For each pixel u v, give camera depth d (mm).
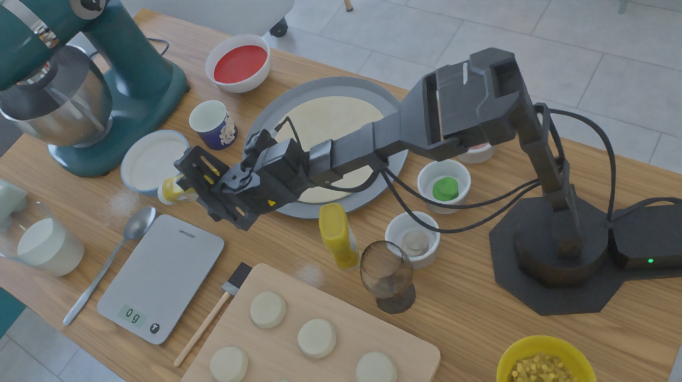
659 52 2127
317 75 1207
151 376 938
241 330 922
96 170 1177
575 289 844
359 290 932
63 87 1227
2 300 2230
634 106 2033
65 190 1203
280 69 1242
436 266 923
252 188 713
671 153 1907
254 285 959
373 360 823
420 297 902
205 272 997
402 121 602
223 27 1758
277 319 895
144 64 1203
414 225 958
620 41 2195
